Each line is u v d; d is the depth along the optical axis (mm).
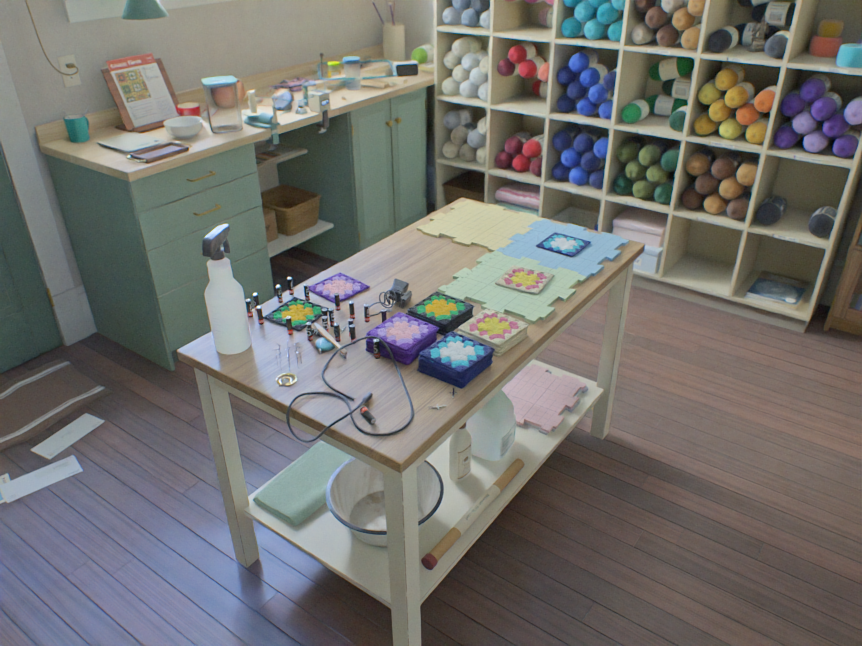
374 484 2066
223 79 2893
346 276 2066
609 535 2209
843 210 2888
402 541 1544
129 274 2856
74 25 2817
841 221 2965
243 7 3425
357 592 2037
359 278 2058
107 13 2890
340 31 3984
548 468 2469
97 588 2058
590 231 2328
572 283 1996
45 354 3123
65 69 2835
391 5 4186
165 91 3051
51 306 3088
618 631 1920
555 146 3535
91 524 2270
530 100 3706
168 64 3195
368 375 1641
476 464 2171
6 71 2650
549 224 2355
